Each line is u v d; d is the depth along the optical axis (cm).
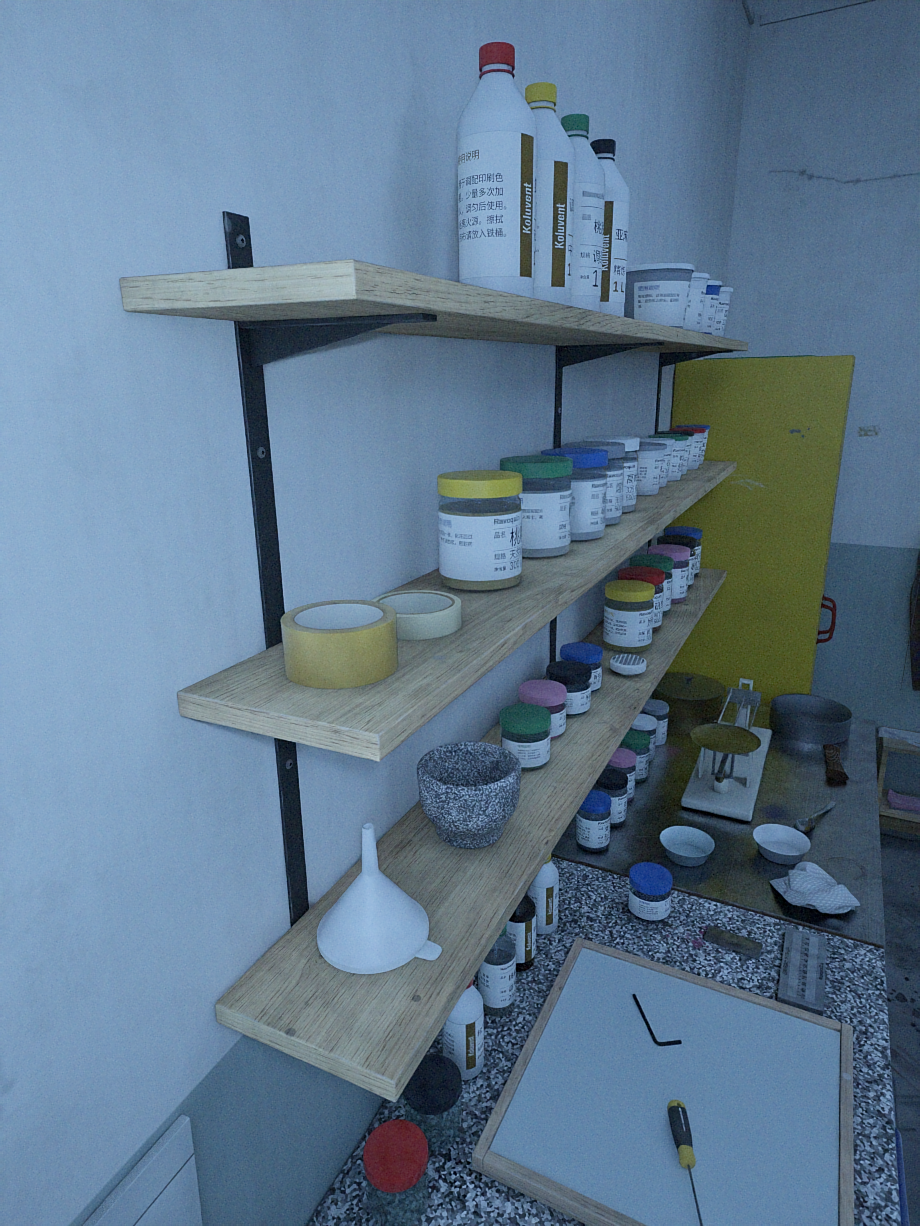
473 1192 95.4
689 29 188.7
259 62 64.6
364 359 82.5
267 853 77.4
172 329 59.4
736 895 146.9
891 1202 94.5
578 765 113.5
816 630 221.8
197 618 65.0
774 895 146.9
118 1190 64.3
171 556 61.7
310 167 71.5
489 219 83.1
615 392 170.0
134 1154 66.3
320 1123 92.9
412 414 92.8
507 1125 101.3
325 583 80.8
